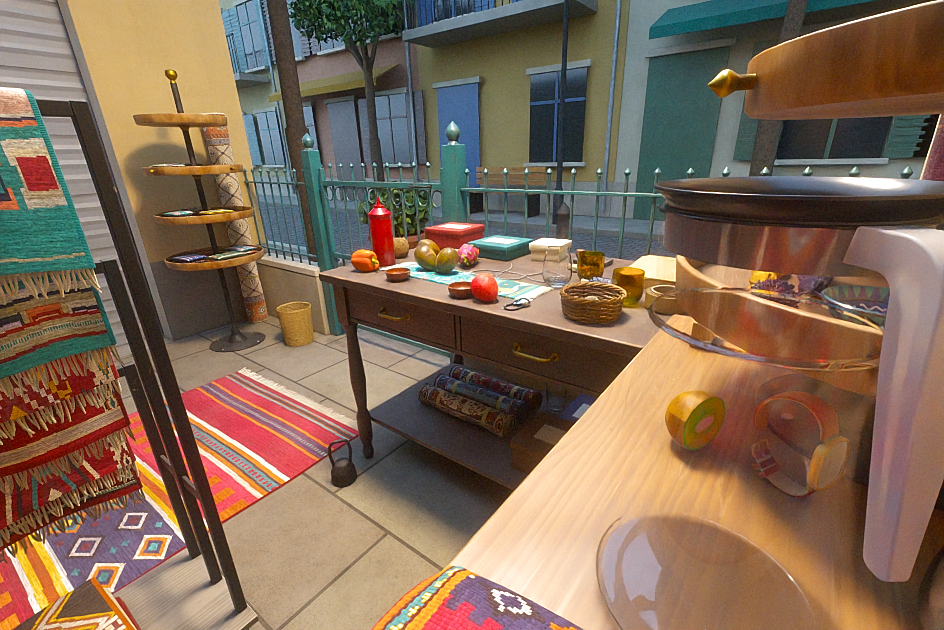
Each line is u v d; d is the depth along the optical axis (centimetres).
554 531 32.4
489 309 110.8
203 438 194.1
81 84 253.5
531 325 102.6
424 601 18.4
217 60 289.0
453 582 19.1
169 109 273.5
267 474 170.9
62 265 66.6
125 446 101.0
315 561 134.2
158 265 285.3
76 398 82.2
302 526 147.1
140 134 264.6
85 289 72.7
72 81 250.5
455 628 16.1
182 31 271.1
